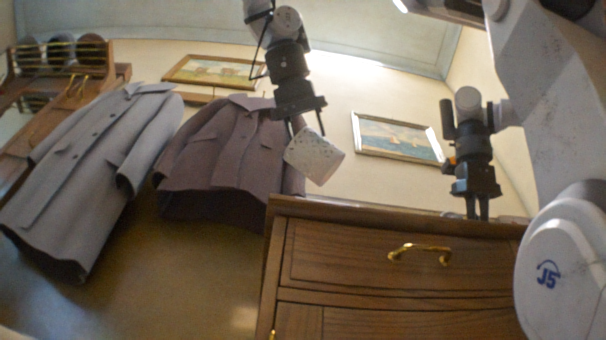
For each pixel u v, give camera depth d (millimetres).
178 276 793
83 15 2145
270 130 1130
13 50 2020
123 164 822
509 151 1457
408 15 2157
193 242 892
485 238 544
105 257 778
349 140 1446
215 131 1060
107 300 679
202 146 1003
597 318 110
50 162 817
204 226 947
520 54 259
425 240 515
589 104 182
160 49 2073
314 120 1538
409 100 1927
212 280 807
